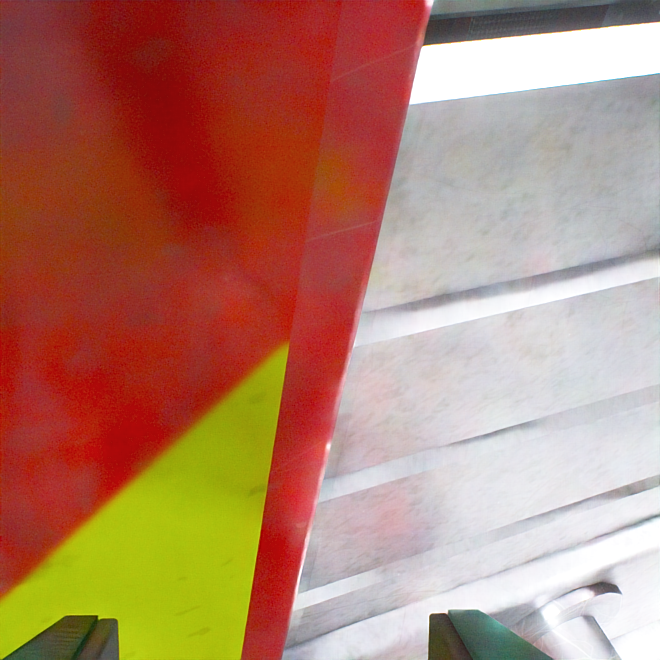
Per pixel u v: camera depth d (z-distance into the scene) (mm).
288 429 119
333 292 103
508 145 124
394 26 80
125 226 83
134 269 87
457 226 132
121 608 133
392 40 81
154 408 103
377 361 148
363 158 90
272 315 100
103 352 93
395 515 191
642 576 264
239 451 116
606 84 124
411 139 116
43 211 78
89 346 92
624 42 124
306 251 96
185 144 79
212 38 73
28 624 126
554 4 119
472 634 90
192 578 135
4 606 120
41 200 77
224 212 86
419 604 229
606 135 131
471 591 234
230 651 160
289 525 137
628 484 241
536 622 243
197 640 151
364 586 212
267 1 72
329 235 96
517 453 194
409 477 182
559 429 195
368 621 224
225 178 84
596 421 199
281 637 167
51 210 78
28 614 124
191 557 131
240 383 106
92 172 77
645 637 310
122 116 74
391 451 171
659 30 126
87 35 68
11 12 65
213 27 72
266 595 151
